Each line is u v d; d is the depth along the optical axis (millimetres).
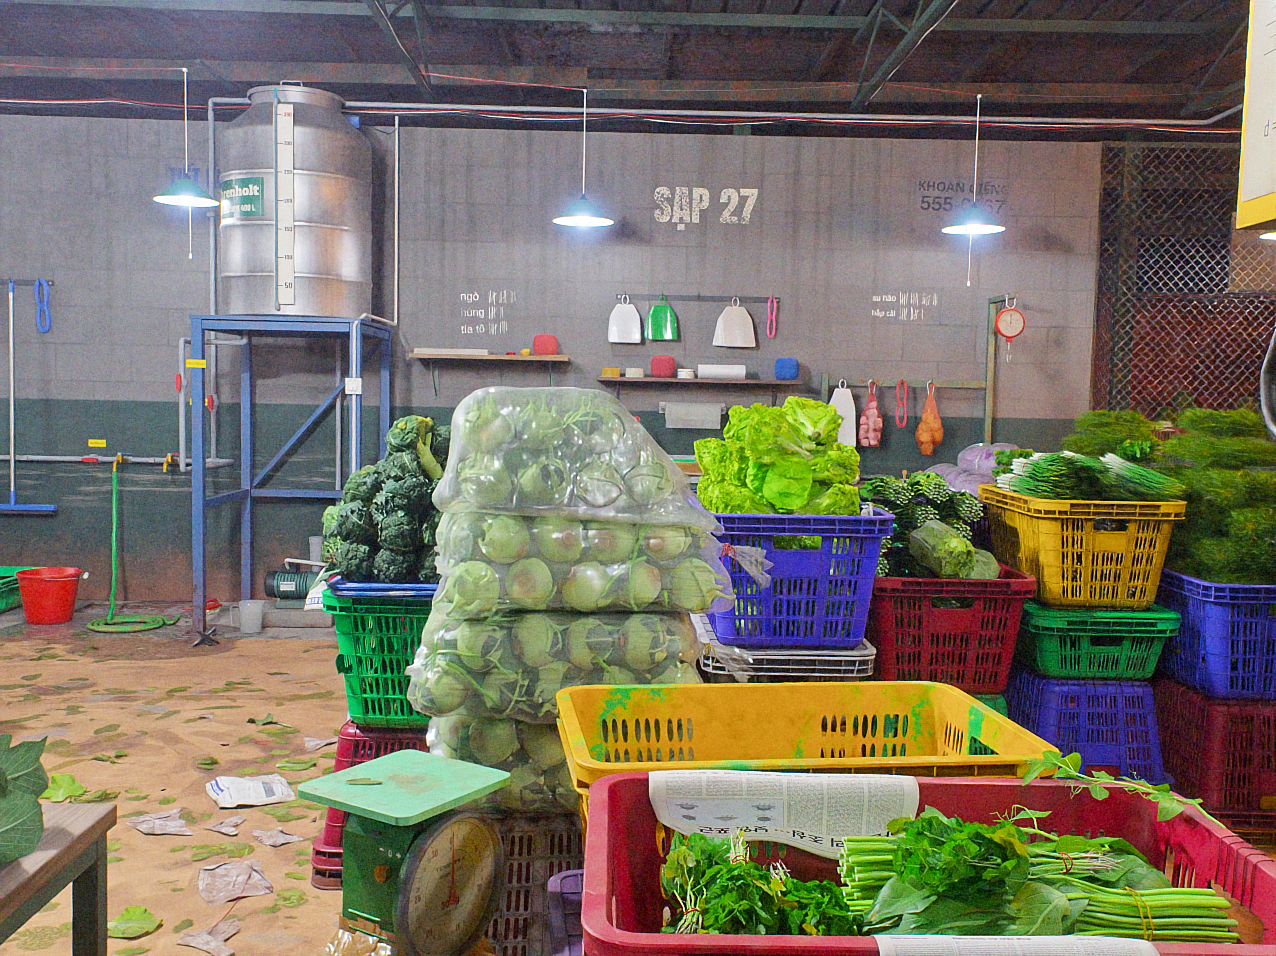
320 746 3957
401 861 1855
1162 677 3592
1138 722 3340
